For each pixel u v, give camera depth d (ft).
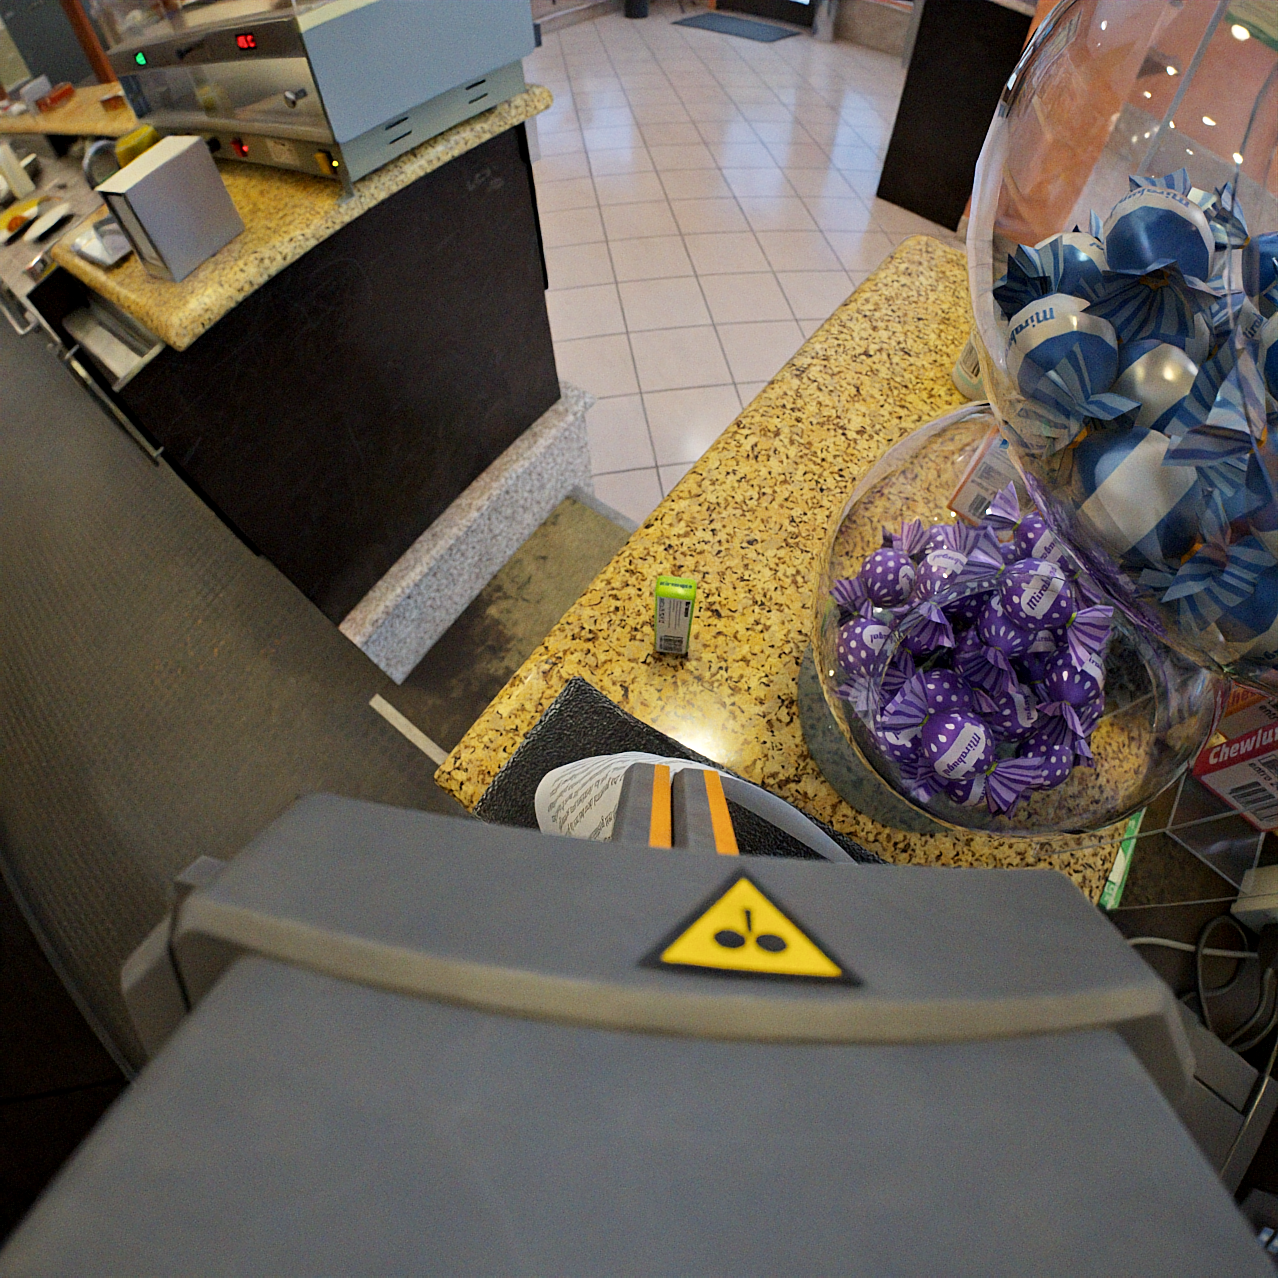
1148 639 0.974
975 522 1.323
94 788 4.121
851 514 1.336
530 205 2.935
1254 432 0.256
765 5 11.833
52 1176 1.794
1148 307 0.348
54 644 4.622
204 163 1.560
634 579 1.271
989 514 0.844
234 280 1.786
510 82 2.061
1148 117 8.724
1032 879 0.205
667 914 0.176
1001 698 0.884
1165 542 0.351
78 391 6.002
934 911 0.185
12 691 4.429
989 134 6.117
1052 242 0.419
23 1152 1.757
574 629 1.232
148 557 4.966
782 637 1.225
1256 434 0.256
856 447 1.410
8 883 3.650
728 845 0.298
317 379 2.542
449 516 3.996
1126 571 0.500
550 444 4.306
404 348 2.884
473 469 4.015
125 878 3.862
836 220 7.611
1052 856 1.054
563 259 7.129
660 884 0.191
